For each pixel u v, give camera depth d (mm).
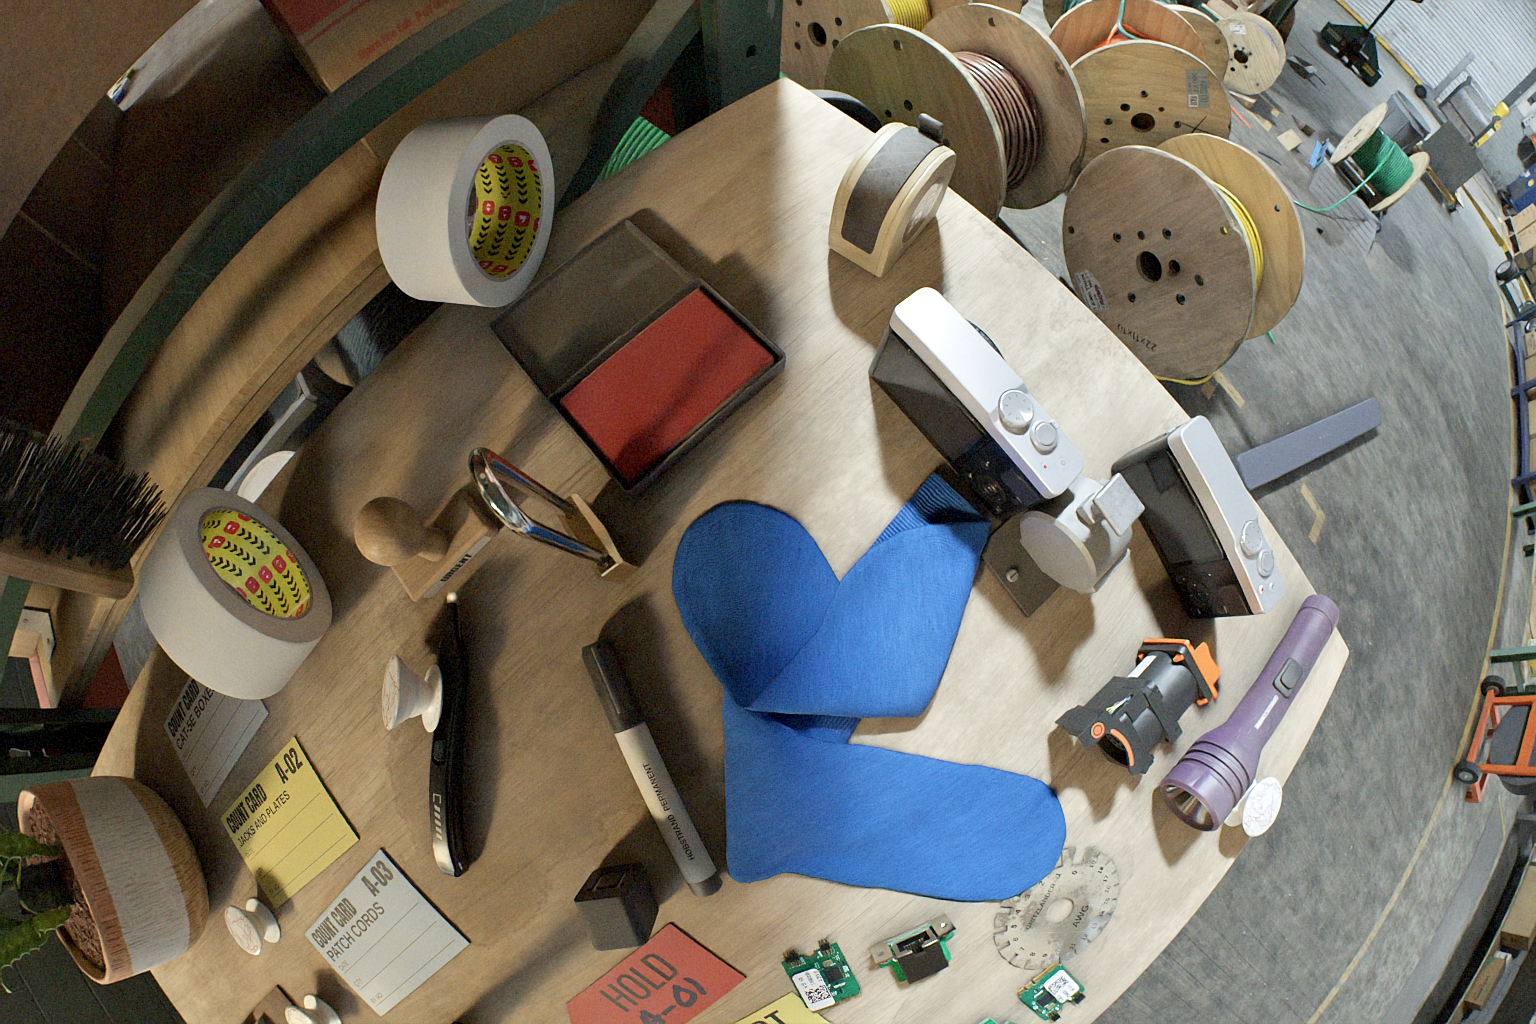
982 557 282
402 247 230
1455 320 1509
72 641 259
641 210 332
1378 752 1017
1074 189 1128
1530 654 817
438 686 243
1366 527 1203
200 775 231
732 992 225
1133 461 274
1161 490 261
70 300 286
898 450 297
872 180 260
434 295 263
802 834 240
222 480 921
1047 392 308
